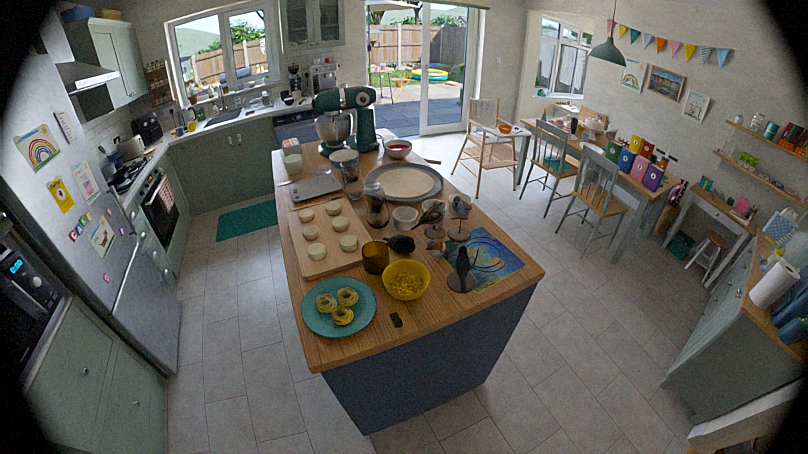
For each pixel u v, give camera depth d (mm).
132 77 1626
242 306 1775
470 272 861
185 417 1086
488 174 3272
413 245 878
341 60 2875
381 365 743
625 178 1790
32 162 493
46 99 542
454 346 876
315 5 2131
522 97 4160
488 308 812
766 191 1287
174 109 2255
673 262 2094
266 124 2440
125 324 931
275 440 1109
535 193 2976
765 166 1255
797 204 1056
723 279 1535
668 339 1470
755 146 1299
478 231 1014
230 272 2017
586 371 1408
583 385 1339
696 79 1629
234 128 2304
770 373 588
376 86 7231
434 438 1185
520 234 2430
